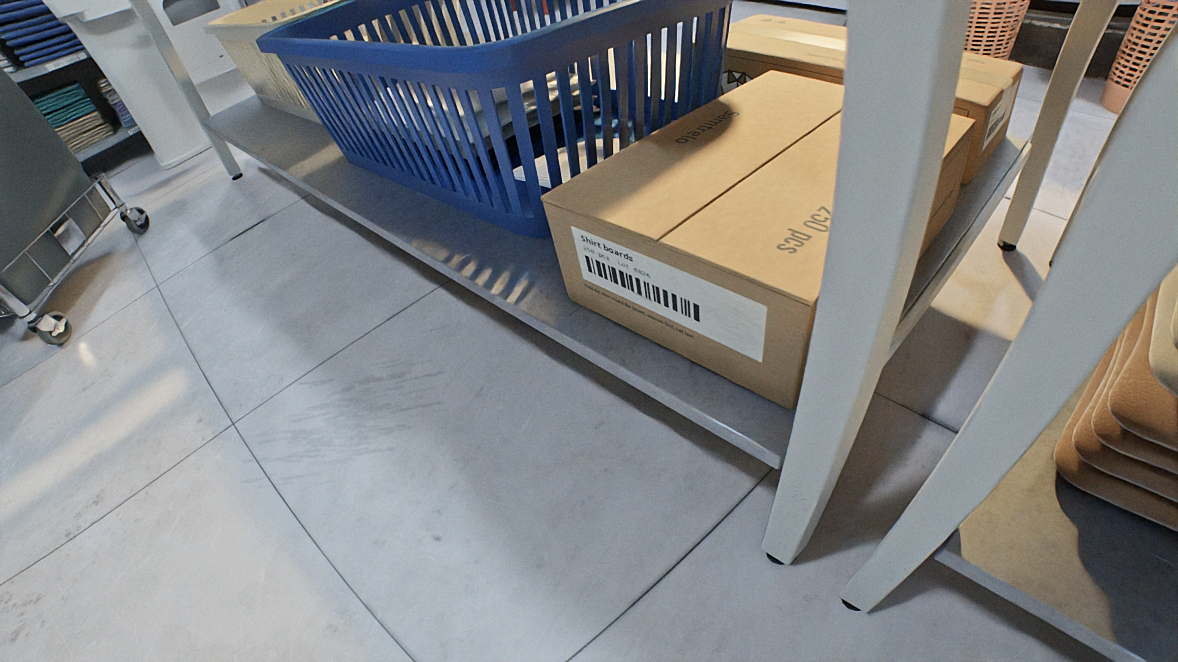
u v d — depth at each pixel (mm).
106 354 1001
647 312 495
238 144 1124
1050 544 321
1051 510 338
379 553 629
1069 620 286
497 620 555
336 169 904
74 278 1282
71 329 1078
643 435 705
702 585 555
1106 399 322
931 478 304
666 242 417
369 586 598
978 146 588
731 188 462
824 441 359
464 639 542
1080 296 177
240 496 710
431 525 651
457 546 626
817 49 711
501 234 682
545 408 757
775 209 429
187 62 1557
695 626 523
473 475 696
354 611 576
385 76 582
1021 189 755
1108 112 1151
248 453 765
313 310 986
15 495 754
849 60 189
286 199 1338
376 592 592
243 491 716
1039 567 312
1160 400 282
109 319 1095
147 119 1603
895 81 181
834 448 356
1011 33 1327
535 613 557
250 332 970
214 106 1726
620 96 587
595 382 777
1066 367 198
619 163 512
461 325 898
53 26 1530
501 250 658
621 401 748
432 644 540
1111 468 312
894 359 725
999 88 579
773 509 476
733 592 543
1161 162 134
